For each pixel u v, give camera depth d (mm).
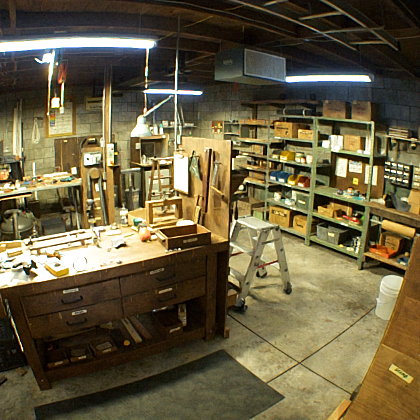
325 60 3761
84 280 1725
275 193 5056
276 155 4847
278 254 3067
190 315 2590
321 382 1948
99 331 2282
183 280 2205
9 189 3614
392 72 3490
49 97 5379
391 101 3498
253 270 2923
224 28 2807
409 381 1160
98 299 1858
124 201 6865
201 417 1686
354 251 3970
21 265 1722
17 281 1521
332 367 2095
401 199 3586
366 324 2598
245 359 2273
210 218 2437
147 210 2507
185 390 1933
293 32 2518
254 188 6007
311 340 2463
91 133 6096
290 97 4960
